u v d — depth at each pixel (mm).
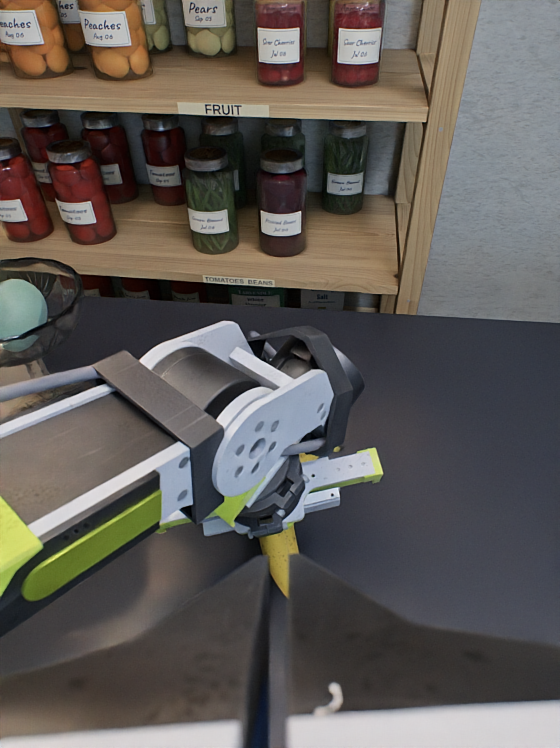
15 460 192
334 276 886
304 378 253
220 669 58
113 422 218
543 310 1303
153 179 1055
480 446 602
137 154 1164
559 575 486
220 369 247
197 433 213
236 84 767
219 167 845
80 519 171
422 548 507
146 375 234
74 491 183
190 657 61
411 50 933
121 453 203
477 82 982
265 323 784
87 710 52
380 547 508
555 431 618
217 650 63
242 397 230
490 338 752
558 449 598
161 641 67
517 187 1105
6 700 54
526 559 498
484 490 556
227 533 520
